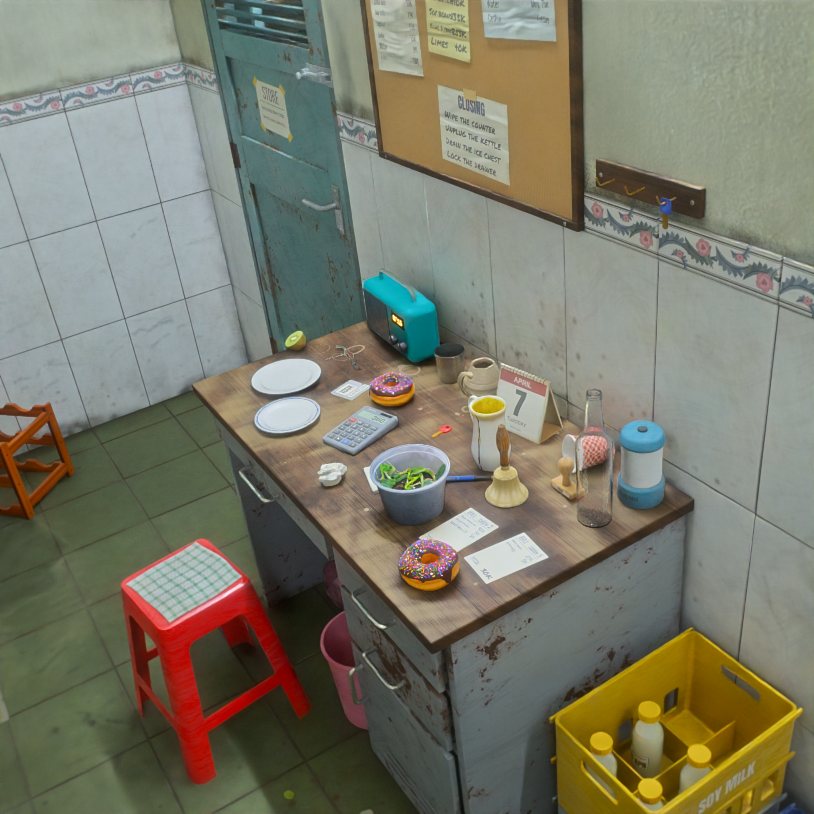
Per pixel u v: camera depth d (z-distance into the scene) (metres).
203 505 3.151
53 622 2.728
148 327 3.640
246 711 2.361
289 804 2.110
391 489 1.667
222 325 3.809
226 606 2.101
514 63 1.685
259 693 2.221
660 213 1.524
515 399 1.934
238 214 3.369
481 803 1.756
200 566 2.186
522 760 1.771
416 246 2.291
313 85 2.494
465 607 1.528
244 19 3.143
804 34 1.180
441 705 1.610
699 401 1.607
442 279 2.237
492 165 1.860
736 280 1.430
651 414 1.735
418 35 1.920
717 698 1.810
